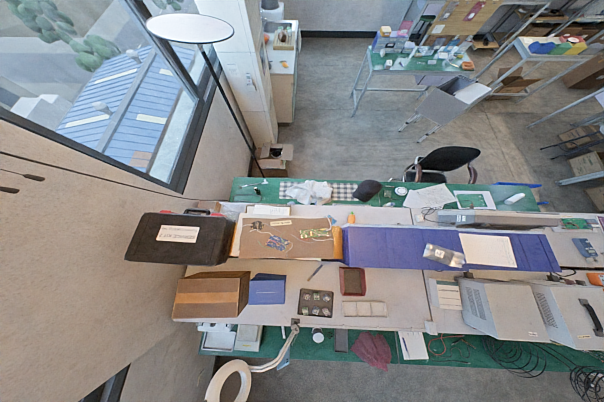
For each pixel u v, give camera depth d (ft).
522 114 8.701
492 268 1.694
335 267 2.779
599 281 2.589
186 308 2.114
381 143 8.131
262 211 2.953
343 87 9.476
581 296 2.203
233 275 2.396
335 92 9.345
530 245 1.769
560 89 9.305
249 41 3.699
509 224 2.390
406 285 2.680
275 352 3.279
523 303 2.181
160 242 1.591
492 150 7.948
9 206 1.087
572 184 7.312
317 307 2.562
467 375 5.132
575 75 9.089
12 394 1.141
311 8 9.749
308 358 3.243
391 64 6.168
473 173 5.118
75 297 1.444
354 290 2.597
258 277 2.486
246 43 3.738
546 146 8.005
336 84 9.564
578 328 2.084
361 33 10.803
